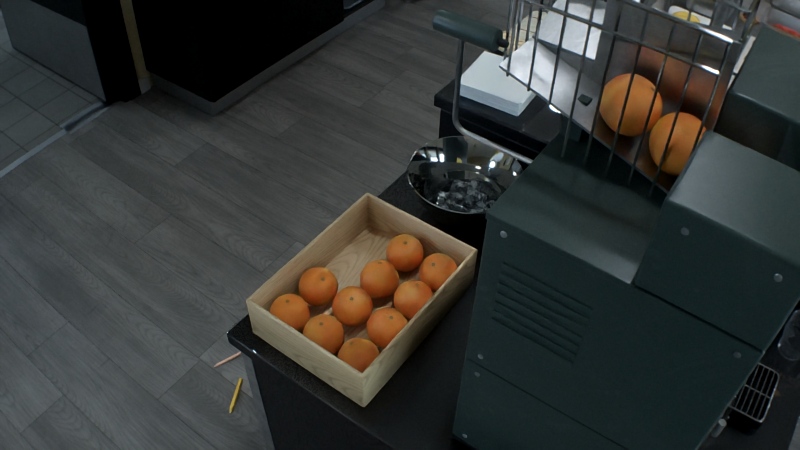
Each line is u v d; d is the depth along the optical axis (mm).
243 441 1951
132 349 2161
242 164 2804
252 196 2672
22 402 1995
